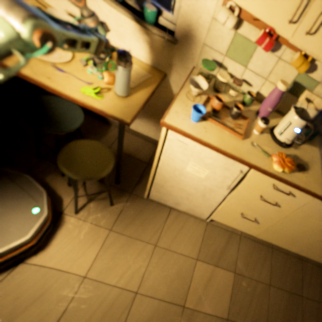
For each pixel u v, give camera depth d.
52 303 1.326
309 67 1.399
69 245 1.493
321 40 1.008
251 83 1.545
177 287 1.636
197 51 1.459
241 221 1.843
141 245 1.679
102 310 1.394
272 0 0.935
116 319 1.399
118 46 1.527
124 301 1.463
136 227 1.730
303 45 1.036
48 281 1.364
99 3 1.373
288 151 1.482
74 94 1.203
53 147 1.778
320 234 1.764
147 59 1.560
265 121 1.354
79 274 1.437
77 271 1.441
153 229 1.774
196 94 1.333
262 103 1.479
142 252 1.658
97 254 1.536
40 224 1.276
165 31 1.414
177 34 1.402
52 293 1.345
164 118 1.176
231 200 1.634
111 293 1.456
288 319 1.856
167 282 1.626
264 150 1.386
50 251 1.437
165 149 1.358
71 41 0.797
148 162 2.065
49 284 1.359
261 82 1.527
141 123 2.021
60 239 1.489
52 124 1.370
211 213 1.937
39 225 1.270
